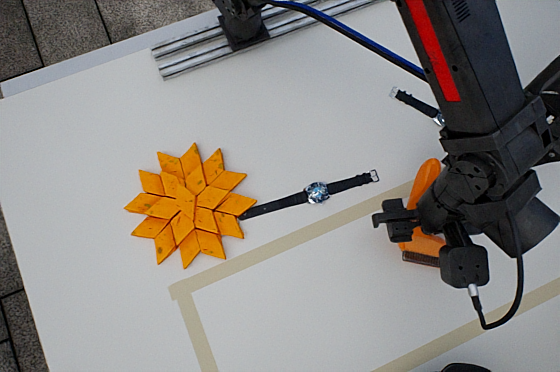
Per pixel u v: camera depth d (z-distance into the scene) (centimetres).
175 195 59.4
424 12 29.0
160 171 62.1
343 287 59.5
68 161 61.6
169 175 60.0
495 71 30.4
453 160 37.2
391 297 59.6
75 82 64.7
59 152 61.9
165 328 56.9
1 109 63.0
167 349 56.3
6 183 60.4
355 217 62.0
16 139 62.0
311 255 60.3
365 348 57.7
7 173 60.7
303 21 67.1
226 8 55.9
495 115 31.5
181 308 57.6
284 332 57.6
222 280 58.8
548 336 59.5
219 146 63.5
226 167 62.8
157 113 64.2
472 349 58.5
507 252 39.8
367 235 61.5
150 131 63.5
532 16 72.2
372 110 66.3
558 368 58.5
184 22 68.5
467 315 59.5
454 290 60.3
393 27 70.2
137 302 57.5
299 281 59.4
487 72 30.1
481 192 35.6
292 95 66.2
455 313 59.5
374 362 57.3
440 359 57.9
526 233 37.5
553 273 61.7
